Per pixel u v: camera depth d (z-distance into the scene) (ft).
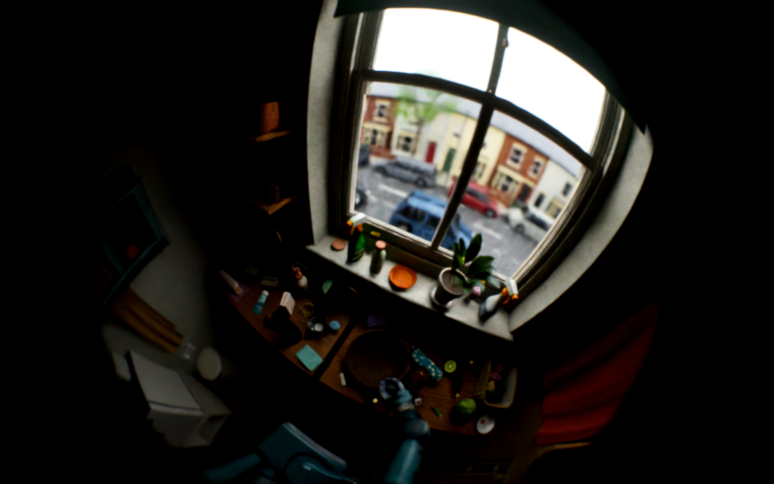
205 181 1.982
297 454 0.820
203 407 1.288
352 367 1.848
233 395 2.394
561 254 1.350
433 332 2.501
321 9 0.537
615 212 0.563
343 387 1.755
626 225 0.436
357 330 2.399
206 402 1.523
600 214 0.791
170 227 1.552
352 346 2.030
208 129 1.563
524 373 2.389
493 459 1.528
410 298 2.220
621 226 0.488
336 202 2.529
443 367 2.076
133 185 0.510
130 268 0.588
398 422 0.916
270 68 1.108
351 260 2.473
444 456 1.986
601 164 0.665
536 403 2.637
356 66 1.353
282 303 2.192
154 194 1.088
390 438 2.500
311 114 1.432
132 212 0.654
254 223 3.440
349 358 1.908
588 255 0.920
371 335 2.212
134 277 0.859
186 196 1.713
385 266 2.560
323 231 2.745
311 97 1.291
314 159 1.846
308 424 2.102
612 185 0.580
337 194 2.431
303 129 1.522
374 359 2.075
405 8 0.494
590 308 0.995
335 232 2.935
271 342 2.010
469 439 2.292
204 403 1.432
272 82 1.235
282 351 1.961
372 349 2.172
